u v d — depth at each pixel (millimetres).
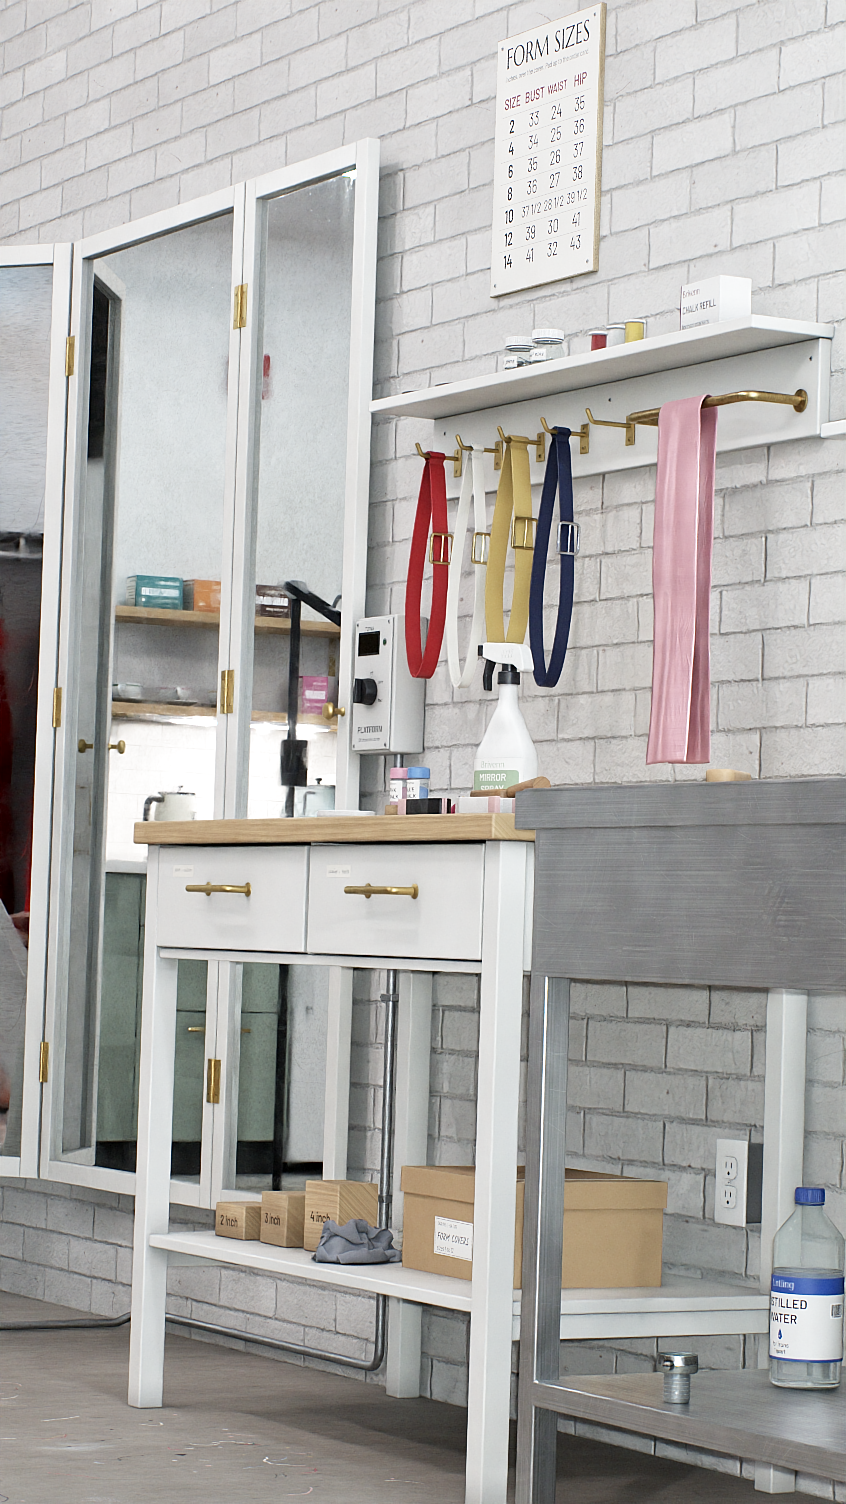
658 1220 4986
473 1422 4701
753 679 5115
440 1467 5042
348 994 5991
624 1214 4962
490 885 4733
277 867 5249
